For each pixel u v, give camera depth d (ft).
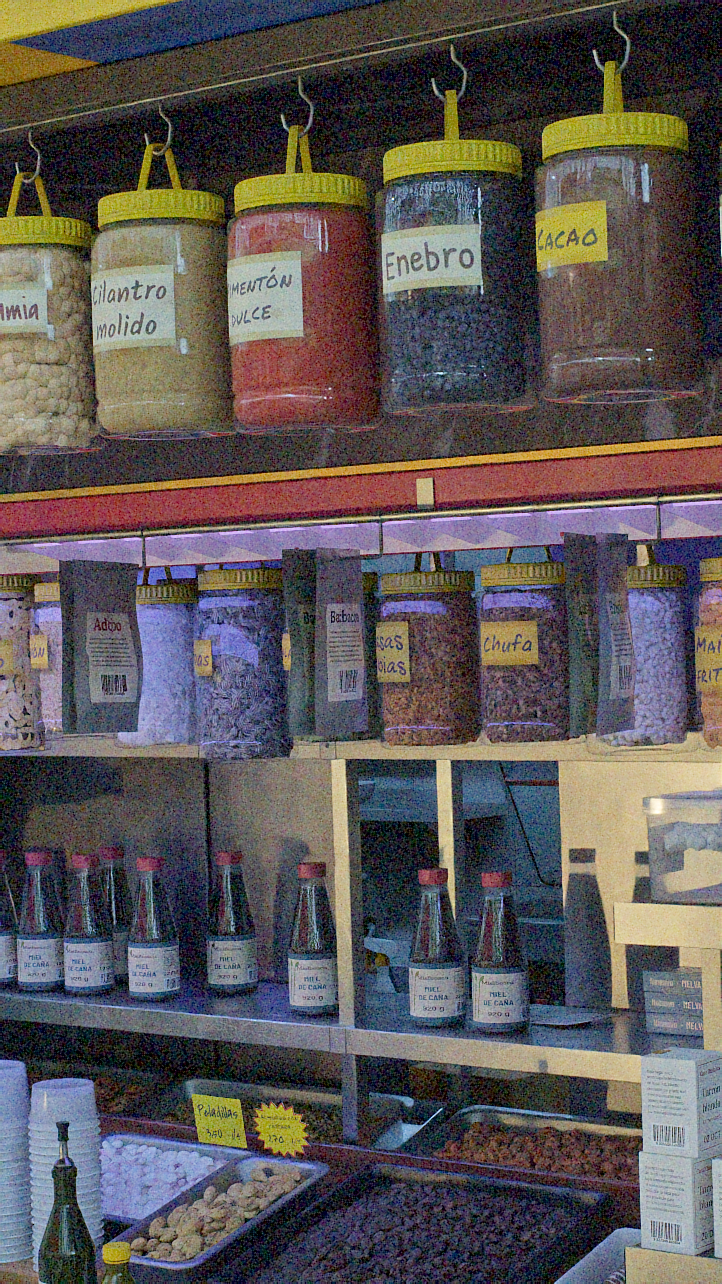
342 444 9.791
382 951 18.898
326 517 9.513
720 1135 8.218
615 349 6.823
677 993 11.522
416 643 10.670
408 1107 12.767
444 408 9.485
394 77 8.459
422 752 11.728
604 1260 10.583
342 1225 11.042
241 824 13.835
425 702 10.661
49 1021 13.286
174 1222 11.331
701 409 8.805
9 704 12.295
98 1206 11.586
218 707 11.344
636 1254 8.174
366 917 19.661
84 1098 11.527
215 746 11.367
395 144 9.592
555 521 9.518
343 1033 12.061
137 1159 12.453
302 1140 11.676
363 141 9.568
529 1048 11.403
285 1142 11.738
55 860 14.675
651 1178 8.189
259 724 11.318
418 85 8.598
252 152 9.716
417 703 10.670
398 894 20.745
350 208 7.845
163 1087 14.439
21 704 12.321
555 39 7.979
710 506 9.350
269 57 7.661
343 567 9.476
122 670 10.224
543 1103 13.071
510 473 9.309
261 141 9.501
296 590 9.361
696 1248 8.105
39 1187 11.517
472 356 7.200
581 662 8.592
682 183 6.880
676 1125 8.135
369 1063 18.467
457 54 8.145
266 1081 13.455
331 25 7.510
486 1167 11.509
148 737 11.648
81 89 8.149
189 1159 12.304
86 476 10.642
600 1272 10.557
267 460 10.027
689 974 11.477
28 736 12.345
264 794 13.727
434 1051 11.733
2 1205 11.736
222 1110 12.311
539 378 9.218
